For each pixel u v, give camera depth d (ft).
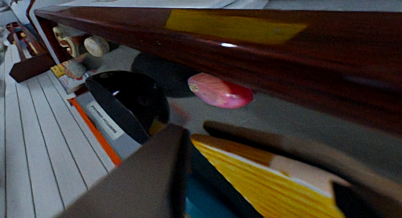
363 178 0.223
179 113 0.529
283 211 0.315
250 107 0.306
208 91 0.284
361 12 0.195
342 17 0.192
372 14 0.185
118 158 0.773
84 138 1.430
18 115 1.883
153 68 0.509
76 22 0.604
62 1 2.087
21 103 2.092
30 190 1.122
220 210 0.510
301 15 0.220
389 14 0.178
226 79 0.215
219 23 0.250
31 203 1.048
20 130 1.659
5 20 9.951
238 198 0.519
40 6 1.954
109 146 0.840
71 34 1.144
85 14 0.590
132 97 0.396
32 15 1.964
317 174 0.247
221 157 0.386
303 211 0.278
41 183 1.149
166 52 0.280
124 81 0.458
